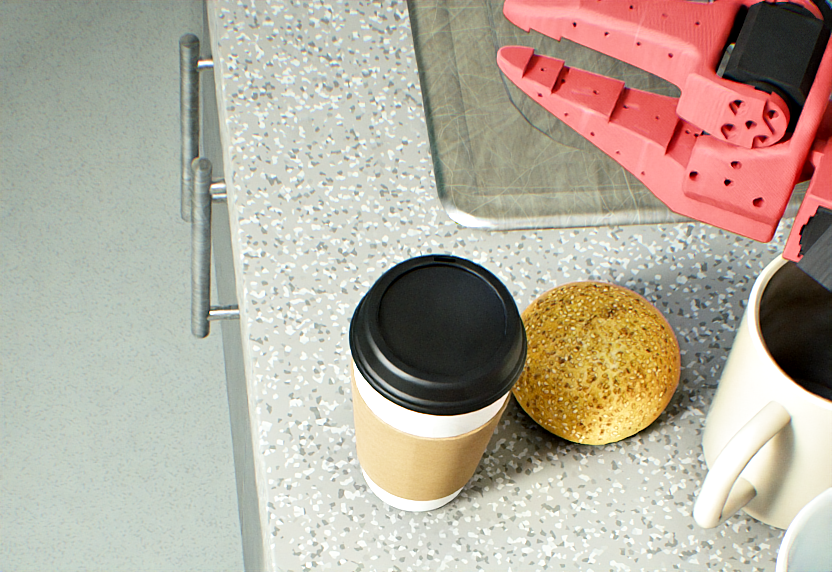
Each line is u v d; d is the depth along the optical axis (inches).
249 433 60.06
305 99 37.63
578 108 25.59
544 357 33.94
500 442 34.47
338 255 36.02
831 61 24.12
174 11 85.59
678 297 36.27
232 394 66.90
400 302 30.54
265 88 37.67
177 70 84.10
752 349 31.42
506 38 47.73
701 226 37.08
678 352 34.79
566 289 34.72
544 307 34.48
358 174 36.92
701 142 24.72
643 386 33.90
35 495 73.98
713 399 34.07
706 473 34.55
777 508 33.51
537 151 37.45
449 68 38.14
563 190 37.06
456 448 31.35
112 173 81.27
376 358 30.08
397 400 30.18
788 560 29.68
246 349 35.82
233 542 73.82
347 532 33.35
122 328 77.80
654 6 24.50
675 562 33.66
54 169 81.08
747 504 33.85
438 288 30.71
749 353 31.57
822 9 49.05
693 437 34.88
